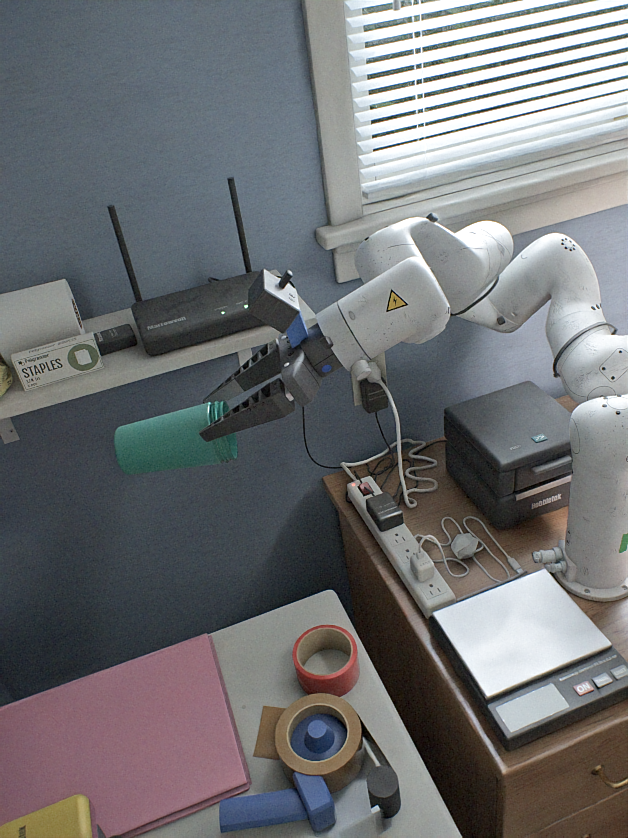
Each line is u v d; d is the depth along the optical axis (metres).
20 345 0.939
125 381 0.945
